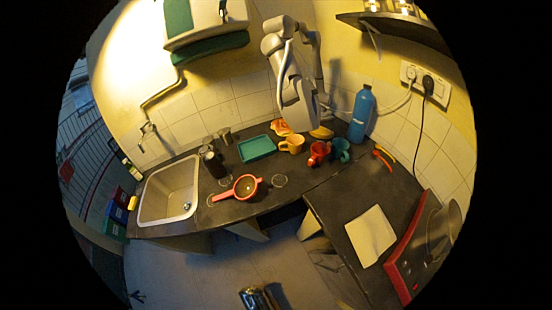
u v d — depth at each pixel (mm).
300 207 702
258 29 370
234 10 185
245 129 674
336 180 348
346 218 249
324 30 384
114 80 175
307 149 479
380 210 220
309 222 420
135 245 623
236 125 654
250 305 252
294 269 642
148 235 235
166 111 442
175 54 250
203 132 599
